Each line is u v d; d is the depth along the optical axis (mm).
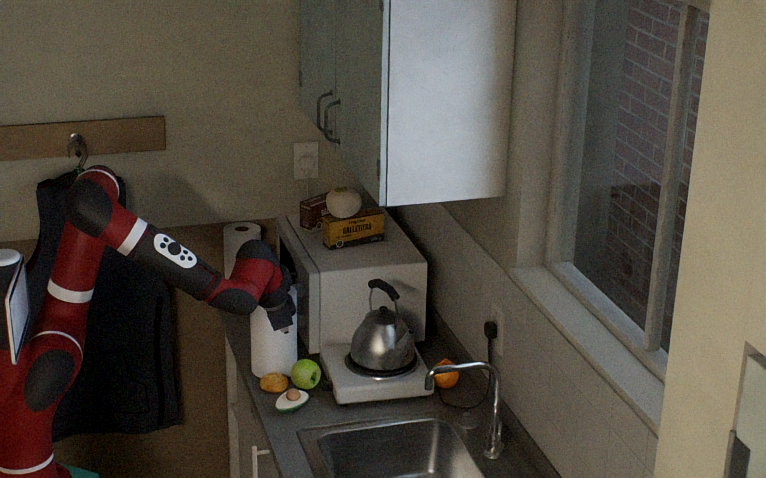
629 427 2407
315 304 3300
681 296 963
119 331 3606
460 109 2830
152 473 3950
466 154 2879
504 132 2886
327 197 3388
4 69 3335
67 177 3414
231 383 3884
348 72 3025
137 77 3449
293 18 3516
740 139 862
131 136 3488
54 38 3342
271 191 3699
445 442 3075
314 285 3278
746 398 888
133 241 2692
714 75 887
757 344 865
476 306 3210
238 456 3995
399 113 2789
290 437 2984
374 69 2794
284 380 3190
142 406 3720
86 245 2867
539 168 2847
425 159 2853
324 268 3292
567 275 2843
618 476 2476
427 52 2753
